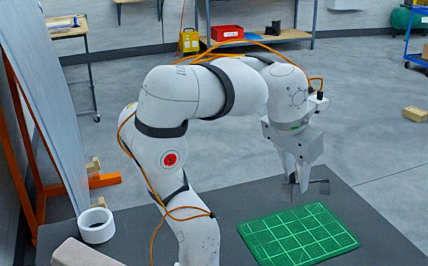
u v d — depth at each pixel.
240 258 0.925
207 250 0.649
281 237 0.984
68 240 0.882
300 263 0.898
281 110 0.617
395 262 0.883
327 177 1.238
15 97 1.980
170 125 0.513
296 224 1.029
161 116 0.498
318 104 0.682
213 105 0.529
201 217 0.646
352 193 1.153
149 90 0.495
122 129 0.594
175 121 0.515
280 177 1.245
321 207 1.092
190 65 0.534
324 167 1.293
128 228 1.029
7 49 1.162
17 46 1.248
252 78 0.554
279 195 1.157
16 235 1.779
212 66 0.538
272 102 0.618
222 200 1.140
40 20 1.857
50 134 1.377
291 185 0.736
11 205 1.801
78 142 1.965
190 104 0.508
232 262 0.913
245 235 0.995
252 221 1.046
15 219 1.824
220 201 1.136
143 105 0.504
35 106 1.296
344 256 0.915
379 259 0.897
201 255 0.651
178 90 0.493
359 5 5.851
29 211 1.821
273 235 0.992
